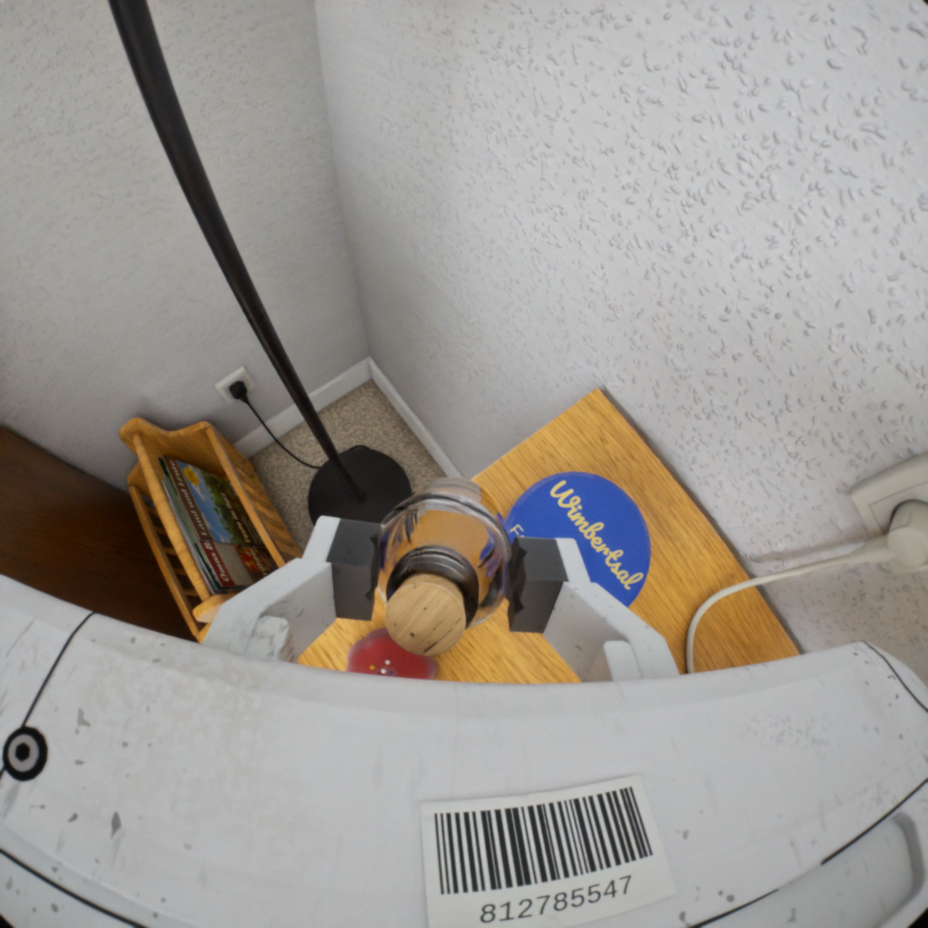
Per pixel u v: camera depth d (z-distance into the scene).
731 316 0.241
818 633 0.299
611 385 0.398
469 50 0.252
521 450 0.368
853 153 0.112
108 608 0.538
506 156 0.315
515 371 0.543
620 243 0.285
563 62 0.207
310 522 1.080
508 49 0.228
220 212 0.272
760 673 0.056
